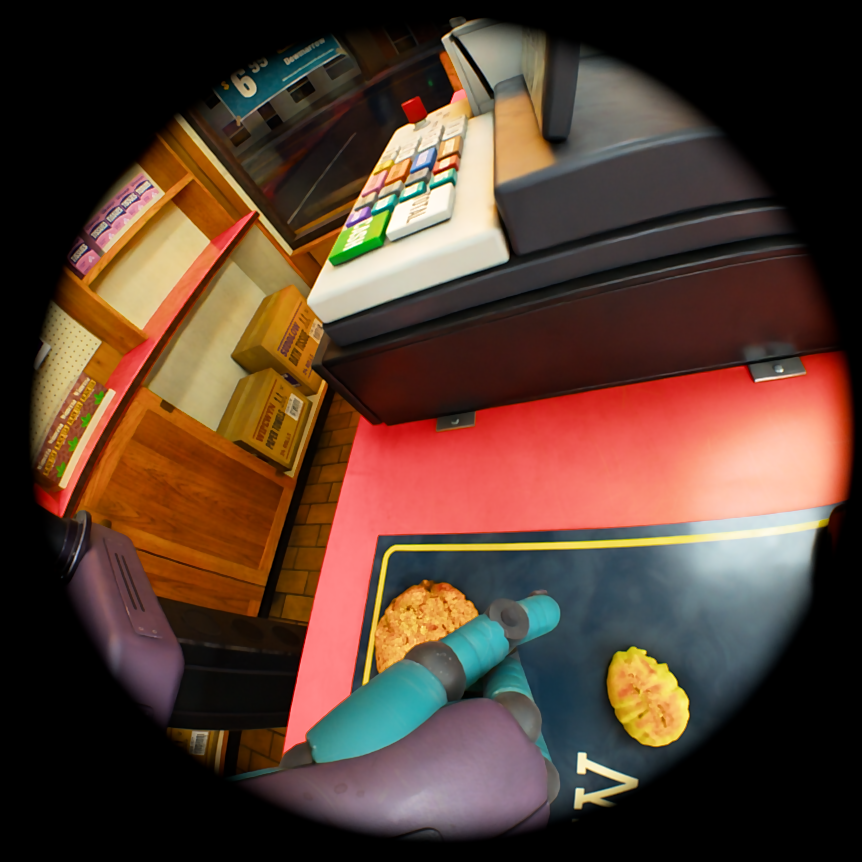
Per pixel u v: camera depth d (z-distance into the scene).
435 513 0.299
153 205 1.222
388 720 0.083
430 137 0.334
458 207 0.236
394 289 0.243
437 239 0.223
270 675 0.562
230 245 1.420
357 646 0.266
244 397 1.620
